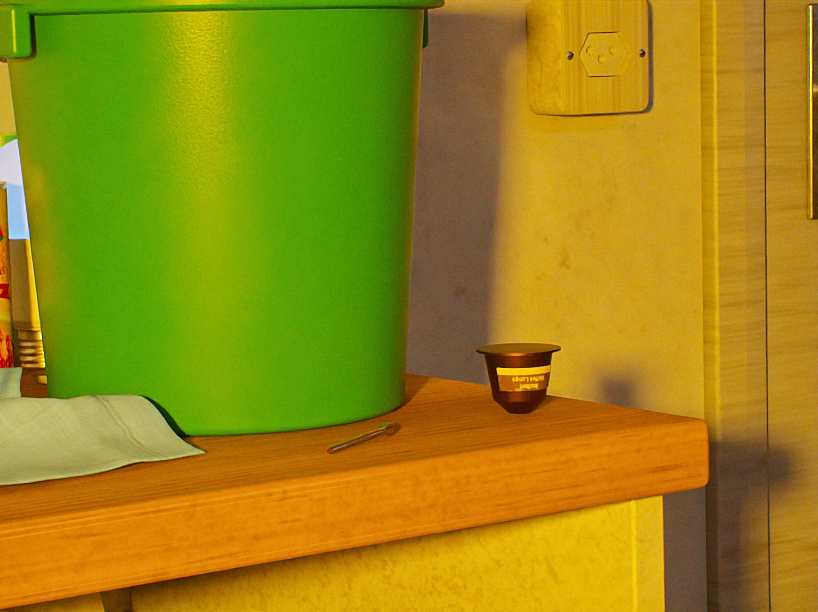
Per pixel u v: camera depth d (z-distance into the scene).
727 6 1.638
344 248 1.018
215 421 1.010
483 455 0.961
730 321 1.663
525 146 1.563
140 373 1.013
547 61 1.541
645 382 1.640
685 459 1.023
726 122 1.646
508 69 1.550
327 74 0.999
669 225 1.642
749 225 1.667
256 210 0.997
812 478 1.744
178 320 1.003
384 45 1.020
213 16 0.980
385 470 0.933
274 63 0.988
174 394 1.010
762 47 1.665
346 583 1.214
